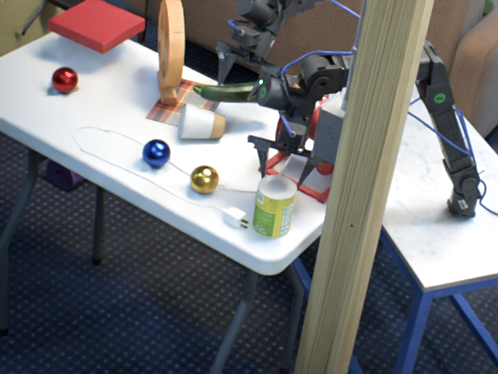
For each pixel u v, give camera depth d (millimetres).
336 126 1898
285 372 2729
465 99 3297
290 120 2083
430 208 2373
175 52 2303
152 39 4071
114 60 2541
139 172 2190
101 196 2847
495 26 3318
